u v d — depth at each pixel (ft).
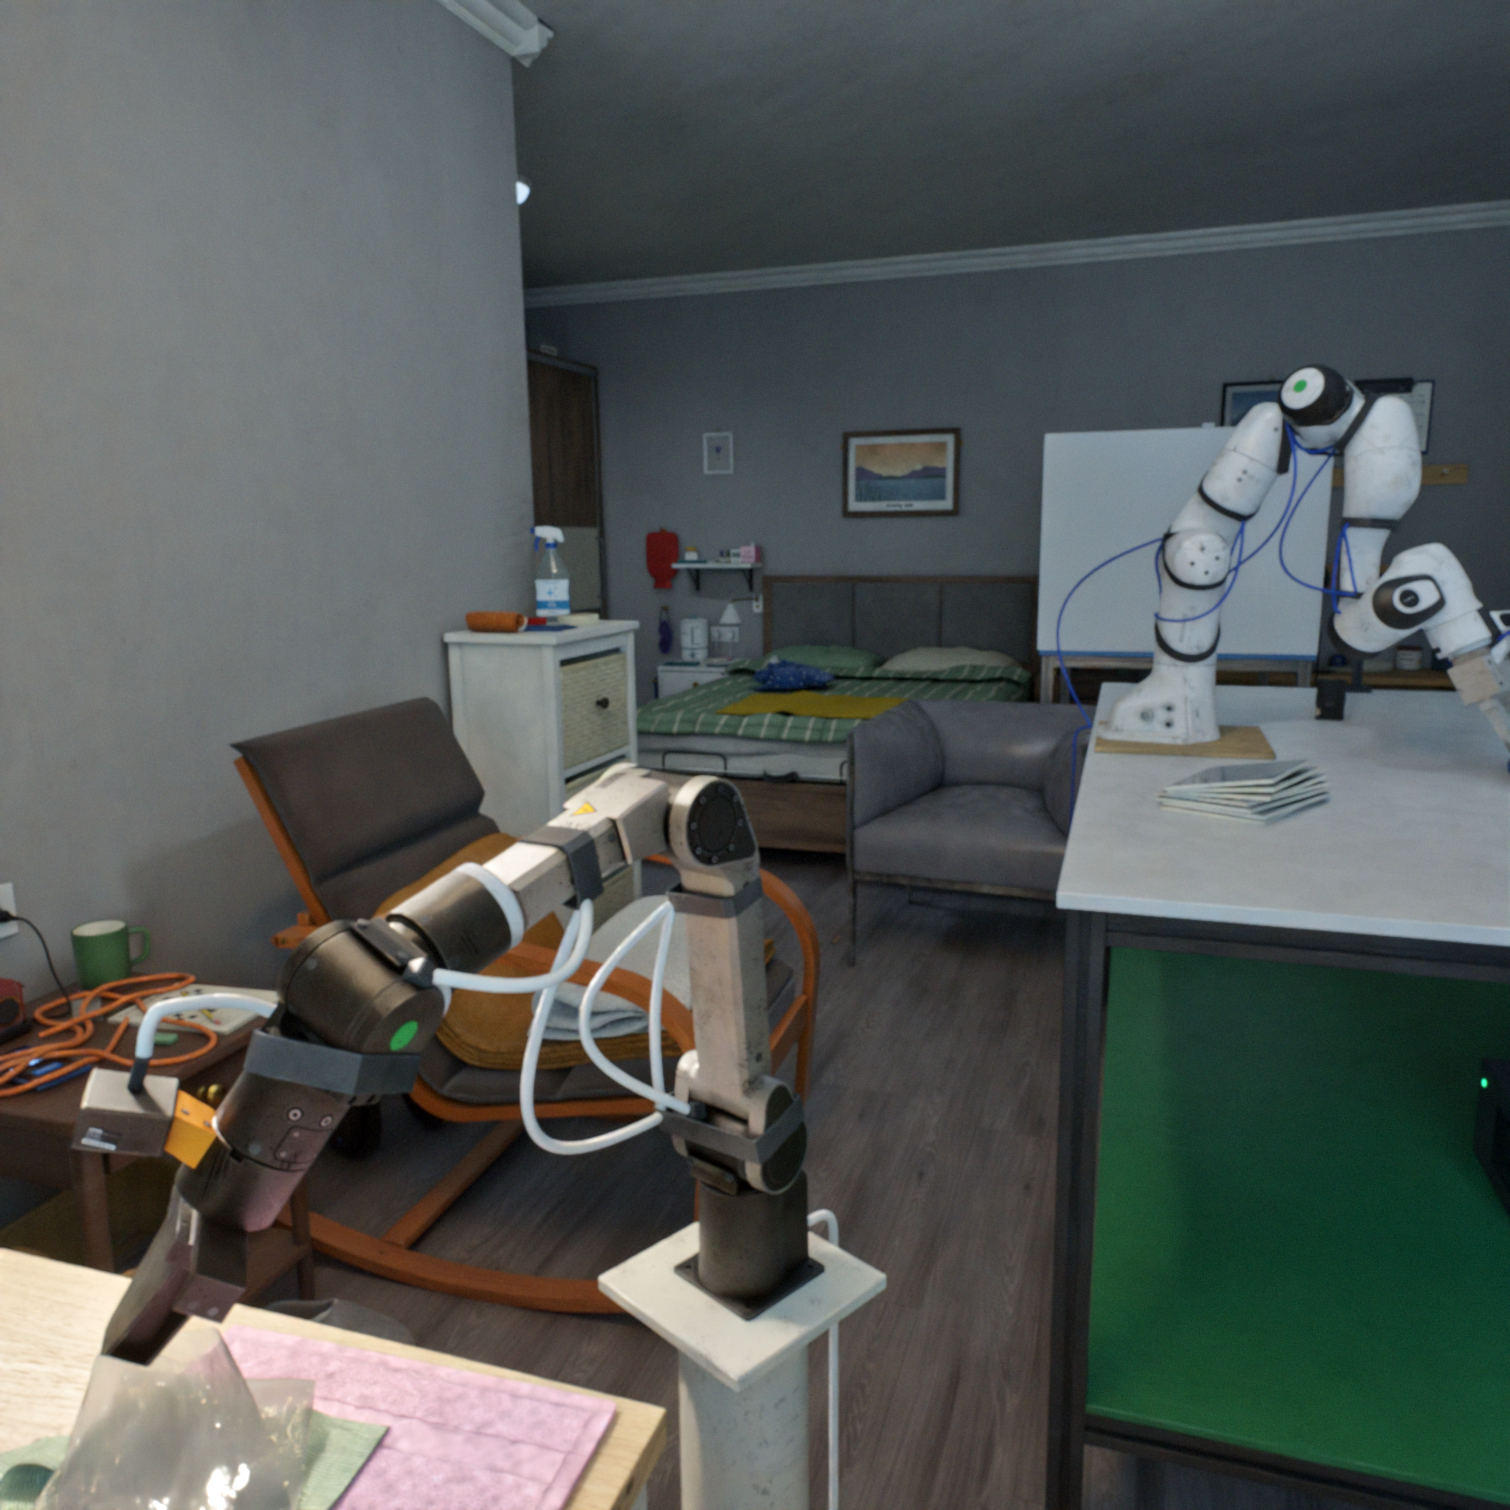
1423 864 4.620
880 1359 6.044
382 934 2.098
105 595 6.655
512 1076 6.559
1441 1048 7.828
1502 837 5.006
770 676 17.326
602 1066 2.865
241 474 7.579
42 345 6.222
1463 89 12.243
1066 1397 4.739
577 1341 6.203
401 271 9.034
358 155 8.509
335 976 2.012
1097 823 5.308
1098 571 12.818
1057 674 18.656
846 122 12.884
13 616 6.136
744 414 20.762
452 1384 2.438
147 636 6.941
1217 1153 6.537
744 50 10.947
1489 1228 5.837
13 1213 6.320
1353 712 8.379
